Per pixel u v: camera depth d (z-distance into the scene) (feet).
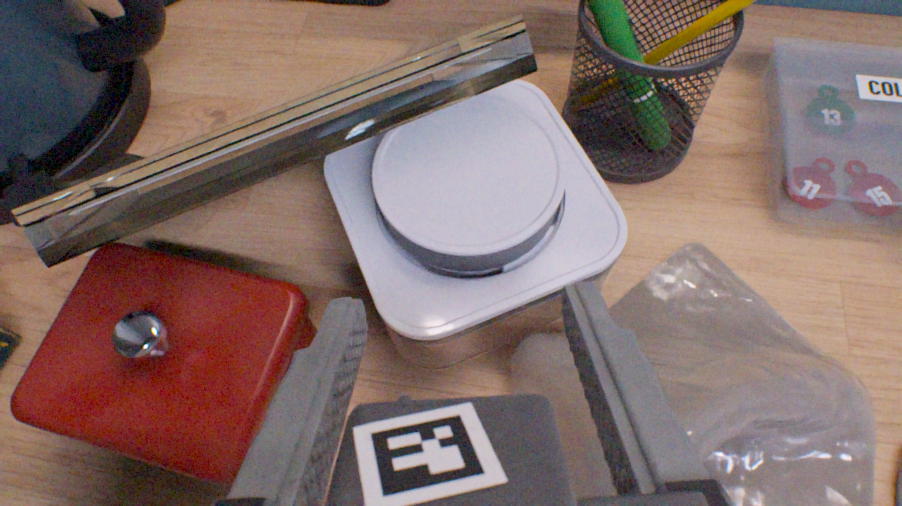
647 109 1.066
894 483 0.975
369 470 0.268
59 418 0.873
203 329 0.924
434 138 1.006
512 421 0.293
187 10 1.571
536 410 0.300
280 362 0.908
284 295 0.943
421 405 0.311
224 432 0.852
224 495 1.023
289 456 0.442
